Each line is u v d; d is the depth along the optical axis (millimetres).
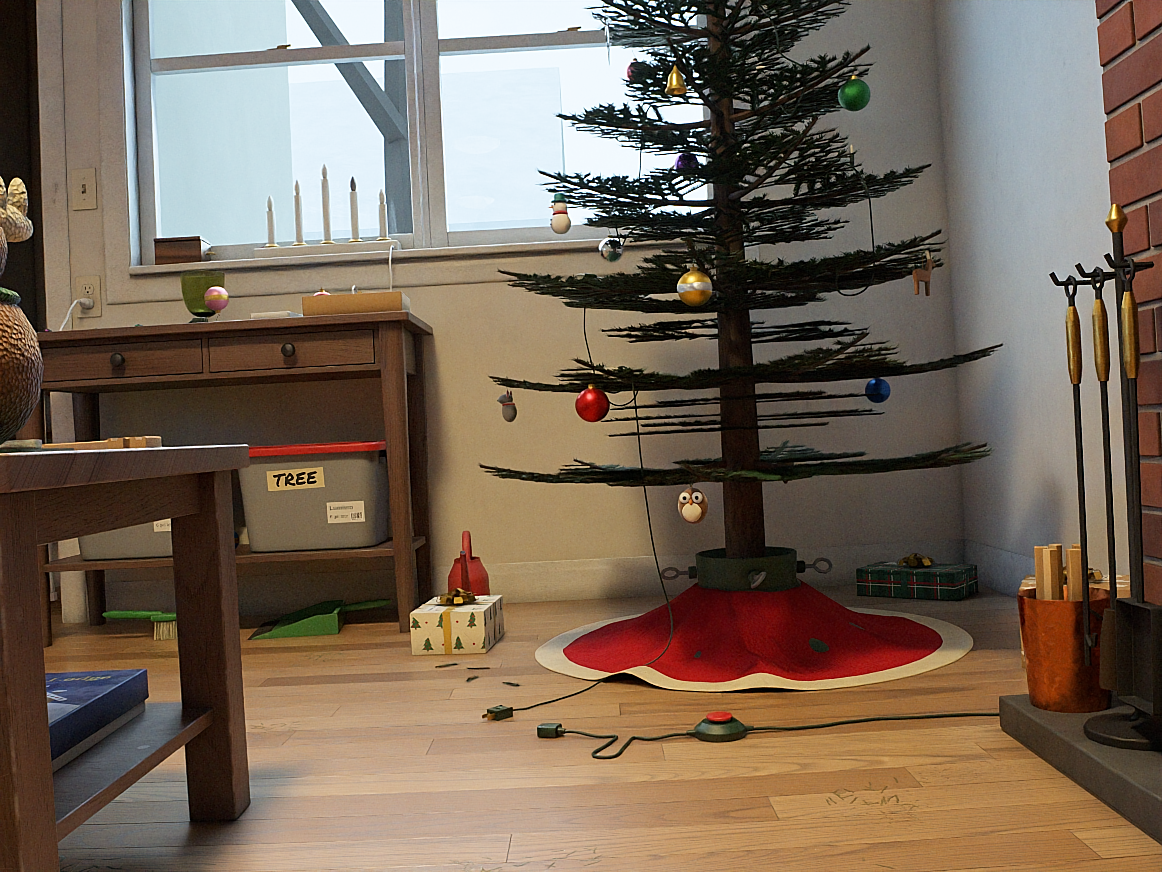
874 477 2971
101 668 2318
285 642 2538
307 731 1731
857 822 1212
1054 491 2370
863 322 2971
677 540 2977
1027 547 2536
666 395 2976
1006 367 2610
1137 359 1214
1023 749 1435
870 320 2971
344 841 1237
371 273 2976
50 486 870
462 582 2631
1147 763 1193
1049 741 1356
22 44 4751
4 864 823
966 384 2896
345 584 2978
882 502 2971
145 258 3060
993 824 1178
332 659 2309
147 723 1259
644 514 2977
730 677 1926
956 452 1833
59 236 2984
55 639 2719
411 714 1810
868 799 1284
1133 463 1222
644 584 2970
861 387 2971
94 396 2929
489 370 2981
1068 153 2205
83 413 2906
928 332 2969
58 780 1045
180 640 1324
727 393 2249
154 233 3060
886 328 2970
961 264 2882
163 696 2024
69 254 2989
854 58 2030
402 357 2592
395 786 1431
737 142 2129
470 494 2982
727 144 2175
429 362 2982
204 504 1323
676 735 1587
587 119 2280
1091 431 2176
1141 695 1246
